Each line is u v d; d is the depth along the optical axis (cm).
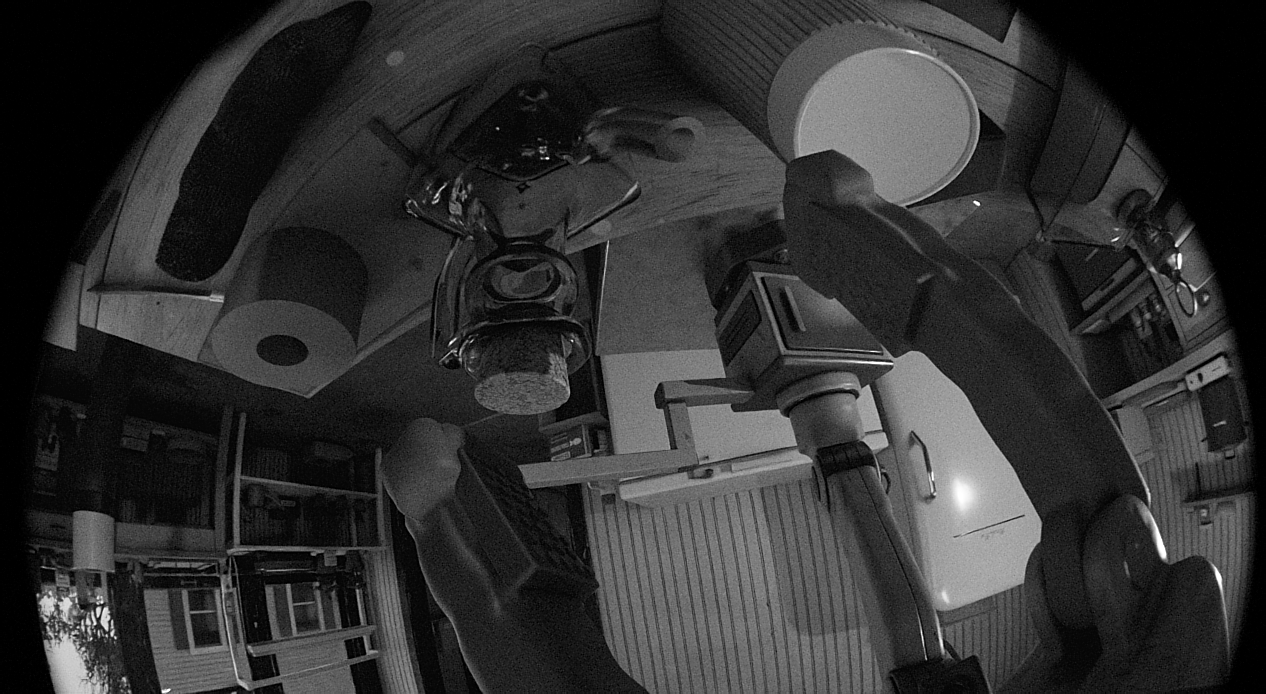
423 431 6.0
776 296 42.1
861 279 5.8
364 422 208.3
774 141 8.3
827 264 6.5
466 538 5.6
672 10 6.4
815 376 43.8
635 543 208.8
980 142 7.8
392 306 23.7
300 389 29.1
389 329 26.2
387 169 12.3
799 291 43.0
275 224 11.5
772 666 183.9
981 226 92.8
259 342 15.0
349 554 217.4
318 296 14.4
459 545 5.7
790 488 190.5
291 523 206.8
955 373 5.1
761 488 194.5
